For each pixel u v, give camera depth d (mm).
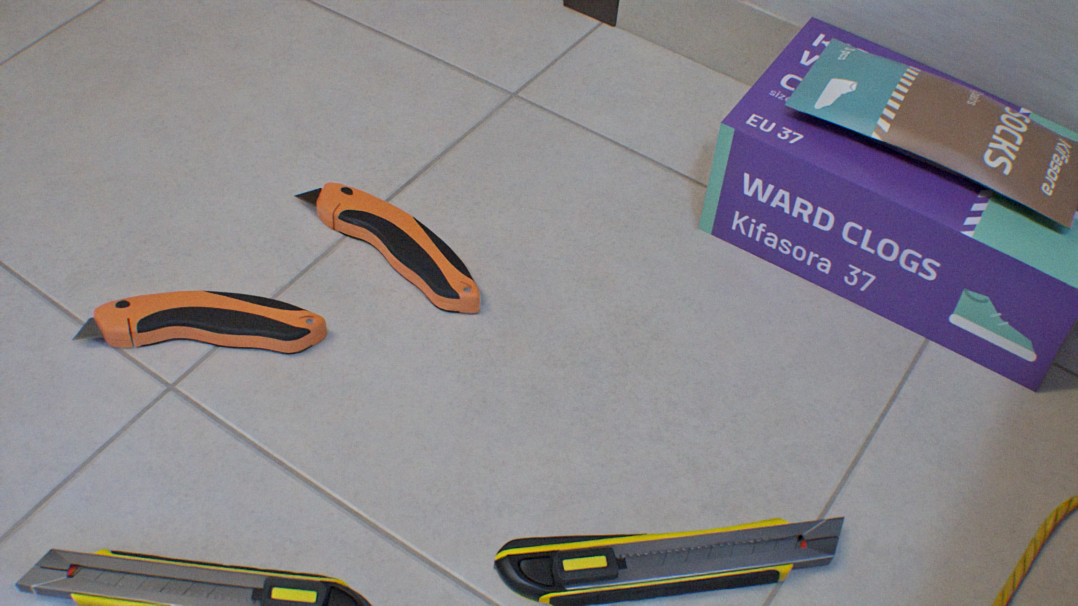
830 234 848
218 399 781
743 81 1048
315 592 666
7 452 739
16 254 859
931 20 906
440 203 921
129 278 849
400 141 968
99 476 733
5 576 678
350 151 956
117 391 780
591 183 946
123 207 899
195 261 864
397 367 809
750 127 840
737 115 848
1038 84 881
